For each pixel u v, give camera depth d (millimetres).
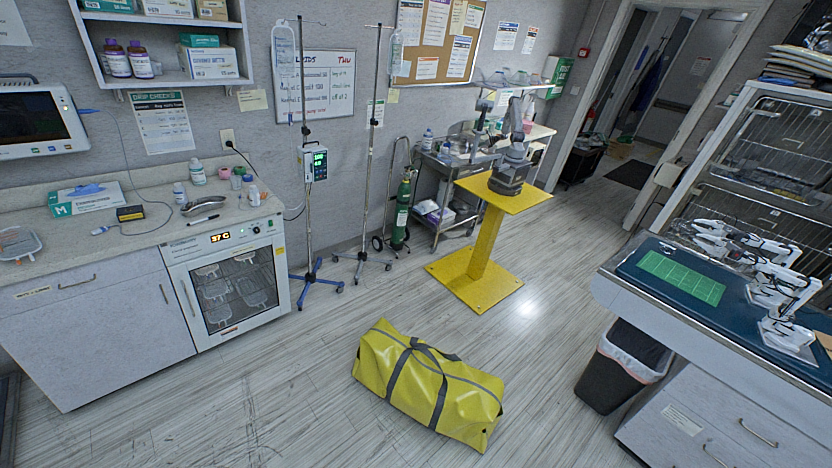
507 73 3081
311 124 2064
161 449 1497
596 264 3068
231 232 1564
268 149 1966
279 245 1776
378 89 2253
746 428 1223
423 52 2325
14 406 1535
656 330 1384
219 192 1675
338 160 2336
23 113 1139
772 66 2128
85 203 1403
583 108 3677
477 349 2137
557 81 3467
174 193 1514
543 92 3494
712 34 5685
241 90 1712
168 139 1613
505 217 3617
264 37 1661
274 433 1602
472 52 2634
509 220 3572
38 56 1222
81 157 1441
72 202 1373
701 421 1360
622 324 1915
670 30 5208
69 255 1199
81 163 1452
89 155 1455
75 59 1285
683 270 1495
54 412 1573
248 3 1548
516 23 2812
